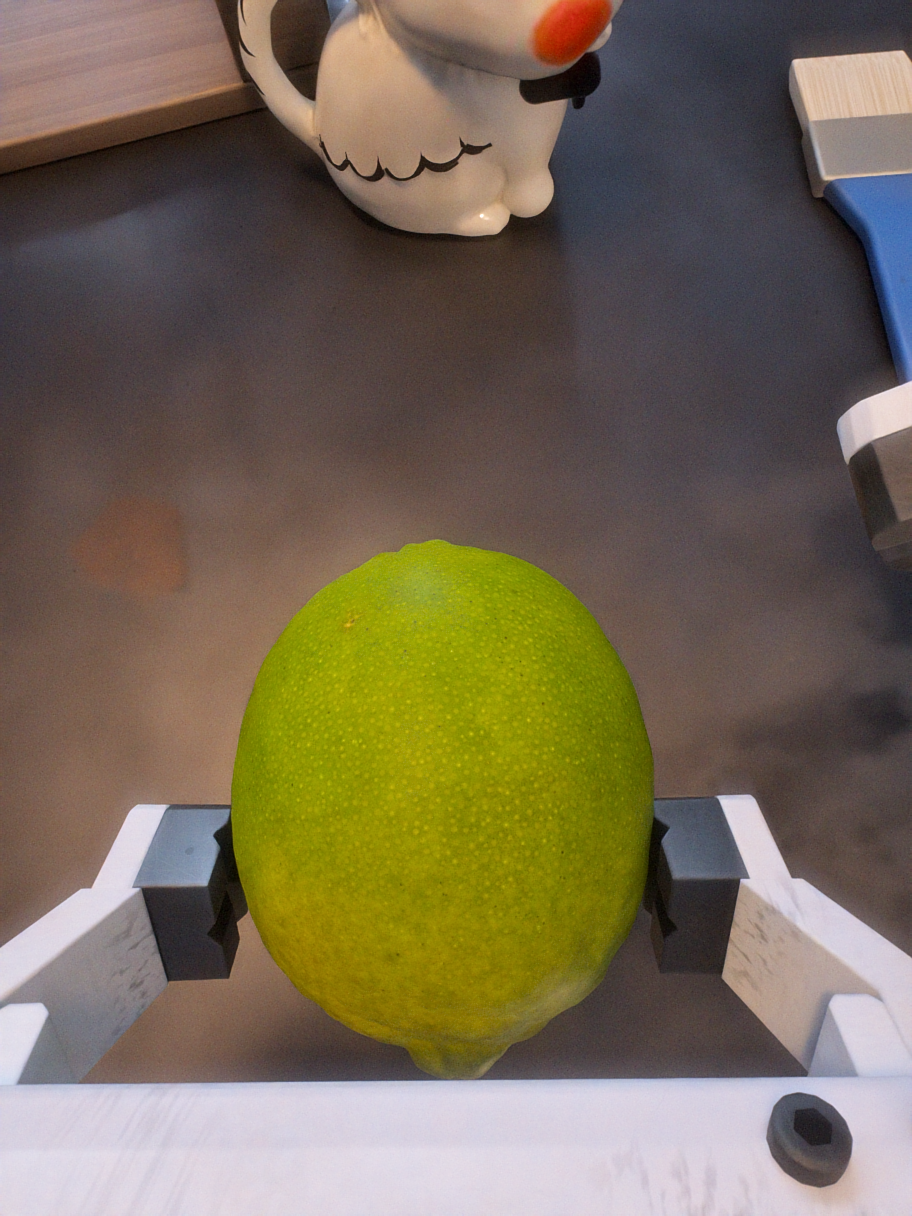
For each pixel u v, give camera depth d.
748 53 0.362
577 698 0.099
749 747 0.271
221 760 0.279
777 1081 0.073
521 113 0.294
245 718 0.112
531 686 0.097
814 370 0.312
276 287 0.338
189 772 0.279
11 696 0.290
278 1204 0.065
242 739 0.111
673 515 0.297
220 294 0.338
